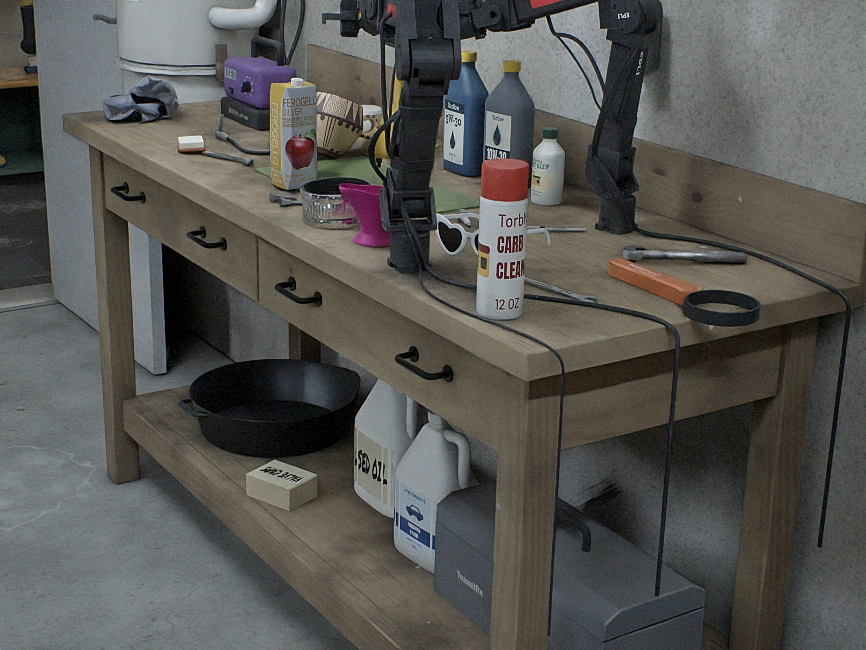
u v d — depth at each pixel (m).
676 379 2.030
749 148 2.421
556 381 2.015
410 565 2.759
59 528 3.336
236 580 3.130
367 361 2.381
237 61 3.255
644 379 2.125
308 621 2.978
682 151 2.539
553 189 2.626
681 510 2.722
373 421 2.931
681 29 2.512
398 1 2.023
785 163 2.358
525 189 1.983
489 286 2.017
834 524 2.396
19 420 3.916
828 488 2.271
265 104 3.181
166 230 3.031
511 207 1.976
